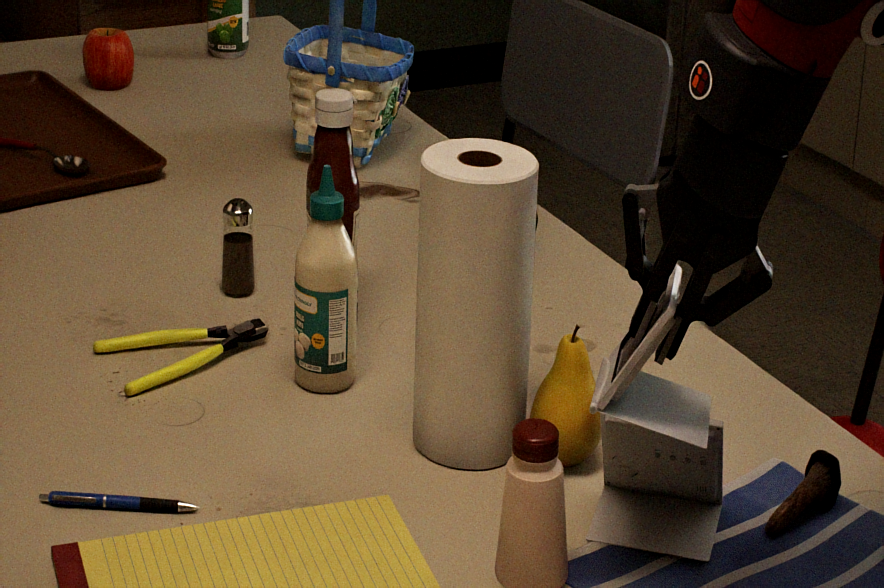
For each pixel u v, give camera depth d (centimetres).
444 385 152.6
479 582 138.6
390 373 170.9
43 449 154.4
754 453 159.7
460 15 529.5
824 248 429.6
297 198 212.1
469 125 501.9
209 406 163.1
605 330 182.1
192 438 157.4
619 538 144.8
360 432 159.9
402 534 142.8
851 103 428.0
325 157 173.6
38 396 163.3
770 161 123.4
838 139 433.9
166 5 481.3
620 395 132.9
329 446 157.3
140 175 213.0
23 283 186.1
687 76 122.2
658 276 130.2
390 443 158.3
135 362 170.6
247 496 148.8
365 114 218.1
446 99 522.7
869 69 420.6
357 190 174.6
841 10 117.4
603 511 148.6
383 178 219.7
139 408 162.1
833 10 117.3
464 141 155.1
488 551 142.7
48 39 267.7
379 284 190.1
